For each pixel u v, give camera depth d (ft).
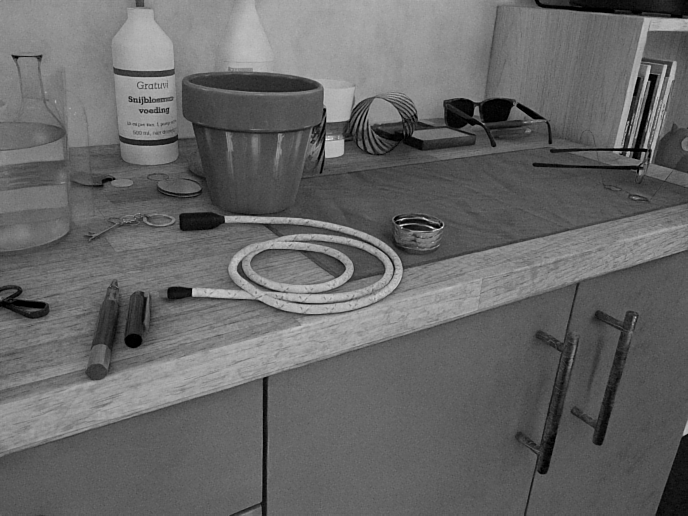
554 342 2.033
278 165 2.039
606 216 2.305
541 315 2.063
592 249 2.015
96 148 2.792
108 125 2.849
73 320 1.428
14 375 1.226
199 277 1.665
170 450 1.440
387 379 1.761
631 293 2.334
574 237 2.094
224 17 2.954
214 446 1.507
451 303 1.729
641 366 2.605
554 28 3.503
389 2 3.406
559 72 3.526
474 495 2.254
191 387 1.359
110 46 2.732
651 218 2.321
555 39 3.510
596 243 2.055
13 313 1.442
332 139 2.820
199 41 2.932
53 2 2.556
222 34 2.978
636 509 3.175
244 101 1.882
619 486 2.946
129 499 1.428
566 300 2.111
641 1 3.389
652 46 4.690
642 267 2.308
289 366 1.490
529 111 3.532
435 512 2.154
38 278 1.609
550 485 2.553
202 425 1.464
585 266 2.026
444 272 1.780
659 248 2.244
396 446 1.898
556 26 3.490
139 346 1.335
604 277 2.189
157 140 2.567
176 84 2.947
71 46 2.650
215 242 1.888
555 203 2.414
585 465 2.663
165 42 2.469
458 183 2.586
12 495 1.266
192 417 1.439
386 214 2.191
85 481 1.347
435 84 3.787
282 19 3.112
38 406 1.183
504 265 1.849
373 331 1.602
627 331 2.142
